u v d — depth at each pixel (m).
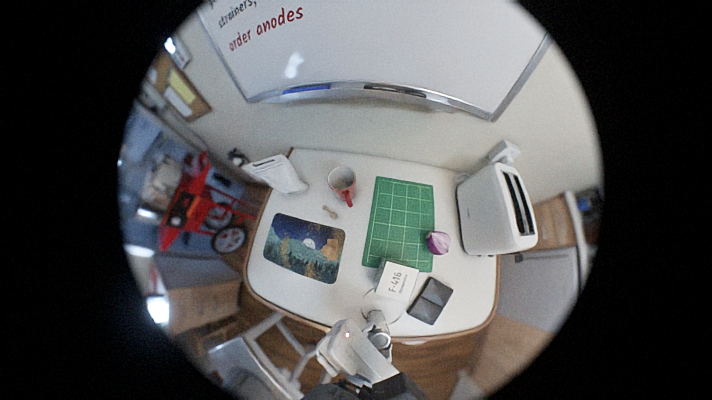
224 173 0.949
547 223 0.327
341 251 0.333
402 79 0.203
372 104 0.286
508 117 0.180
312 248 0.336
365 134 0.390
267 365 0.142
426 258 0.313
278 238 0.347
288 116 0.352
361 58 0.177
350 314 0.253
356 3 0.083
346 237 0.352
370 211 0.384
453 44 0.109
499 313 0.412
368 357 0.109
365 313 0.254
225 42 0.097
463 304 0.235
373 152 0.465
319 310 0.257
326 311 0.256
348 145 0.453
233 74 0.180
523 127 0.174
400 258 0.319
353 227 0.364
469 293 0.248
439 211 0.375
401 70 0.185
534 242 0.134
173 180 0.299
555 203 0.287
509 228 0.166
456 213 0.368
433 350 0.520
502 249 0.176
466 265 0.290
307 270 0.307
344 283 0.294
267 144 0.513
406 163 0.460
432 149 0.380
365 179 0.433
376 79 0.215
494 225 0.207
